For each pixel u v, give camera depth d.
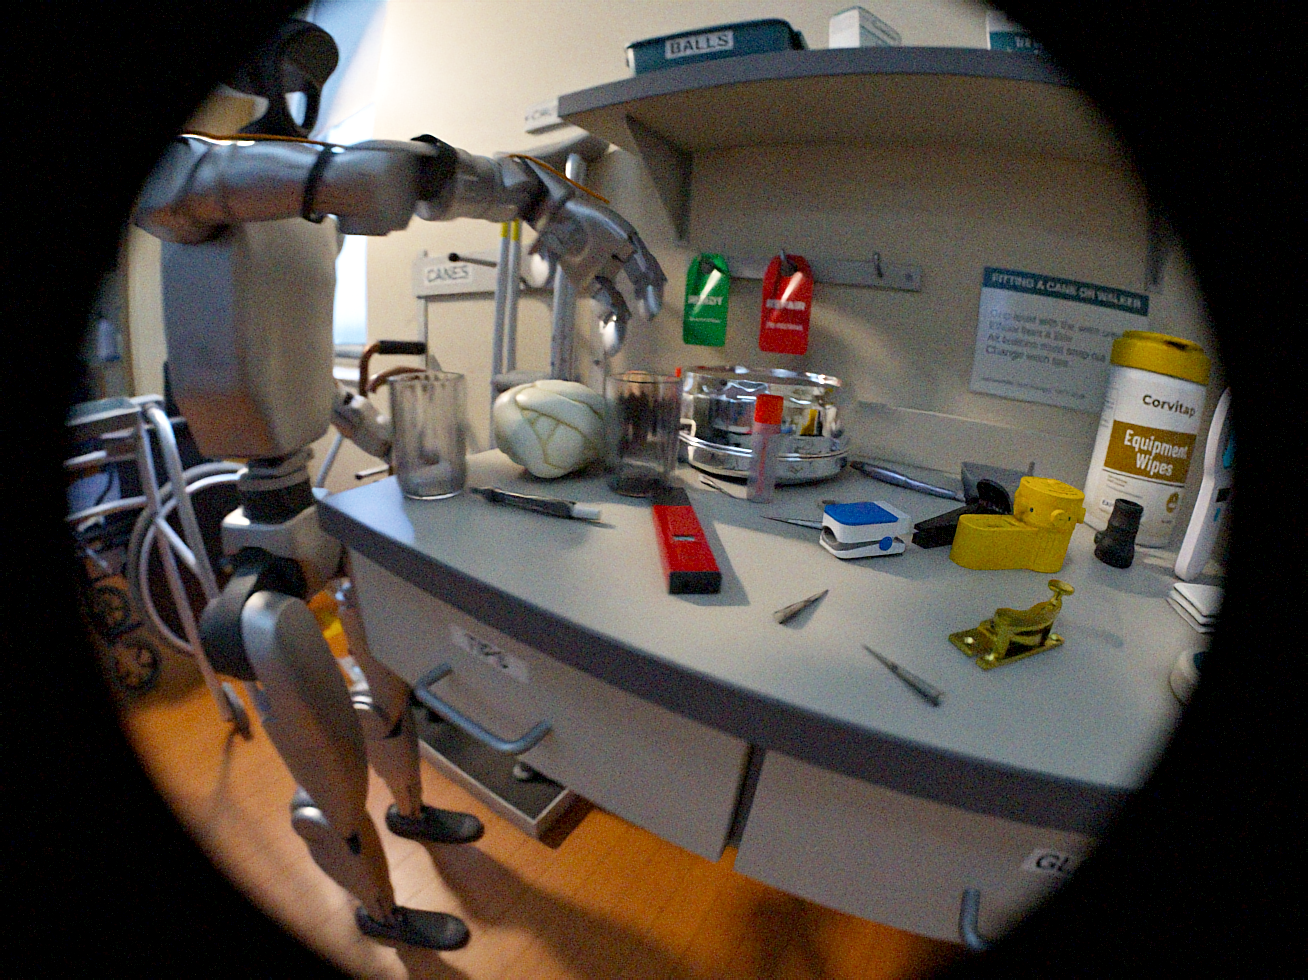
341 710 0.460
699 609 0.267
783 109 0.464
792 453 0.459
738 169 0.614
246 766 0.871
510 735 0.337
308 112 0.407
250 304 0.360
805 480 0.475
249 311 0.362
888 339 0.578
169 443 0.558
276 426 0.421
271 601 0.417
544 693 0.300
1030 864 0.161
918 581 0.301
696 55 0.450
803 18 0.504
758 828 0.239
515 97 0.760
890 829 0.198
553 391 0.456
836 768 0.189
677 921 0.703
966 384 0.542
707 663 0.223
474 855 0.802
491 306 0.898
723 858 0.836
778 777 0.224
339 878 0.516
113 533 0.898
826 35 0.499
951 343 0.540
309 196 0.281
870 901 0.213
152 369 1.342
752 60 0.397
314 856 0.499
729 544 0.350
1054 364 0.479
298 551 0.469
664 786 0.267
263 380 0.394
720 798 0.247
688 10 0.573
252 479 0.455
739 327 0.674
